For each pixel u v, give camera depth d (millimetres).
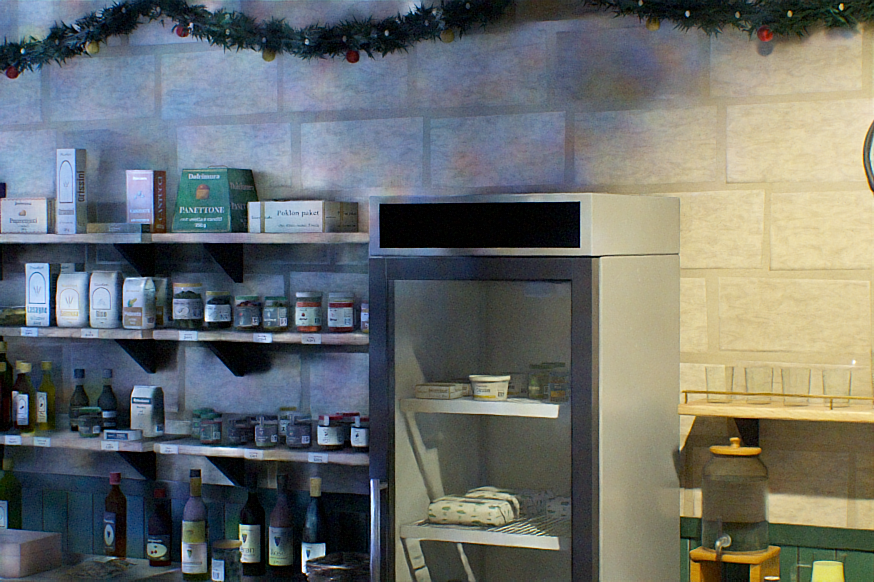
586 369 4379
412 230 4583
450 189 5235
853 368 4727
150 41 5682
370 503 4652
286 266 5486
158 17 5666
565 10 5060
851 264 4722
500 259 4473
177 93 5645
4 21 5938
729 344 4876
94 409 5555
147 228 5490
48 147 5871
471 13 5080
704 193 4895
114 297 5532
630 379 4598
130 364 5749
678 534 4923
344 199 5391
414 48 5276
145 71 5696
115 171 5757
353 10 5359
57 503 5886
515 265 4455
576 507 4399
